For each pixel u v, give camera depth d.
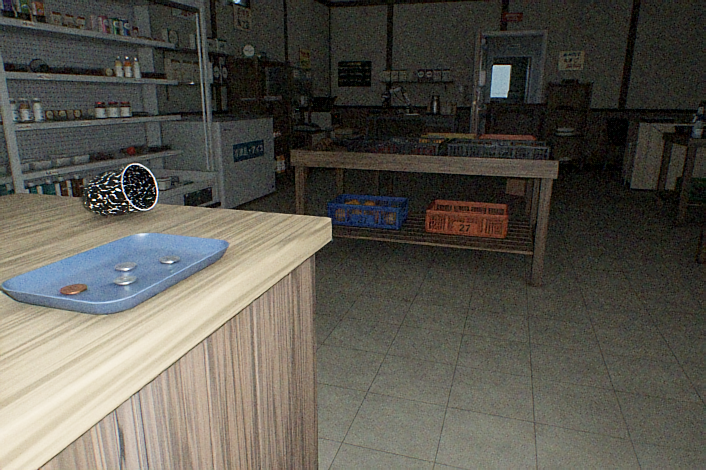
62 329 0.407
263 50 6.393
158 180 3.798
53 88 3.399
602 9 7.300
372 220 3.417
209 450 0.553
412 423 1.710
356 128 8.852
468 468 1.504
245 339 0.611
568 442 1.620
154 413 0.456
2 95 2.415
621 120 6.732
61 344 0.383
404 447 1.593
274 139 6.030
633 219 4.585
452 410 1.782
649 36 7.212
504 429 1.682
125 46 3.988
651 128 5.768
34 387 0.327
